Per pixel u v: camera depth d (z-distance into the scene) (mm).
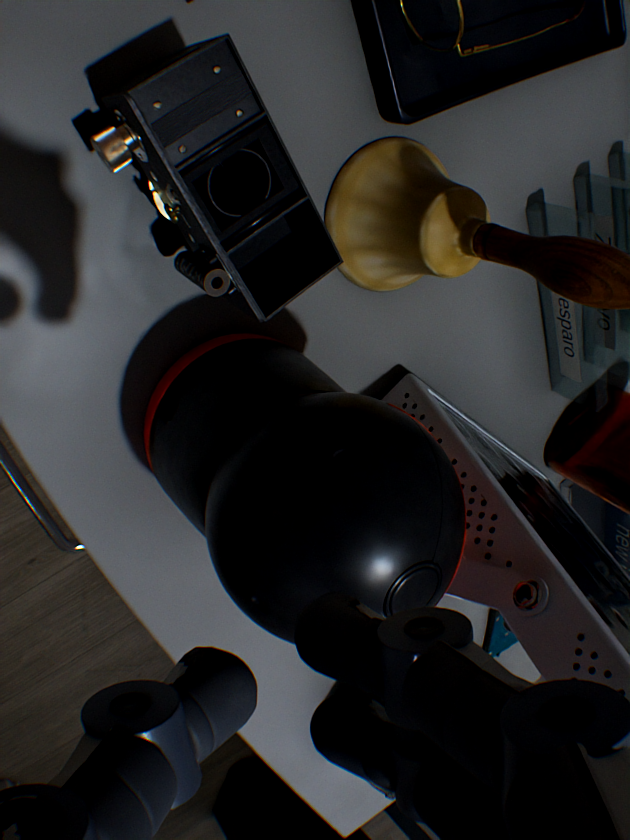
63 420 263
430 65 312
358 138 308
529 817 60
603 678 232
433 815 91
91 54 217
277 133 221
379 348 364
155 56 233
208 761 1646
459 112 340
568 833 54
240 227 229
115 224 250
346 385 359
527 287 426
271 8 255
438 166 329
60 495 272
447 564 223
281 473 207
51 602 1184
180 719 97
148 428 280
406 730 108
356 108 300
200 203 216
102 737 88
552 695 79
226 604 358
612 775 63
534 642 256
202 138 208
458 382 415
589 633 244
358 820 564
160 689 102
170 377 279
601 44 373
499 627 559
